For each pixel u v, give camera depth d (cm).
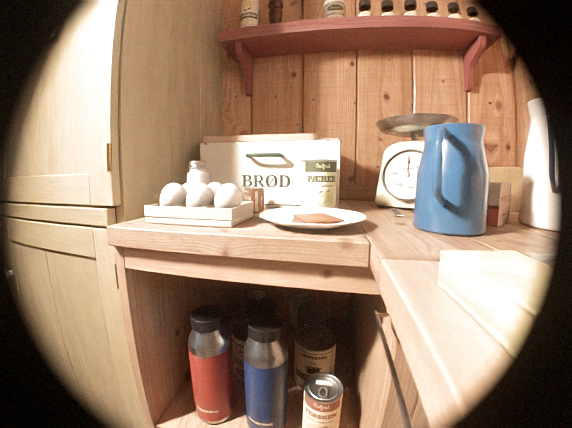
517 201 50.1
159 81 53.3
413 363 12.4
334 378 45.4
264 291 87.7
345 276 31.1
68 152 45.3
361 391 46.1
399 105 74.8
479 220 30.3
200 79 71.2
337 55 76.9
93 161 43.2
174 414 46.1
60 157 46.0
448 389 8.2
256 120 84.7
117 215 45.9
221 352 43.7
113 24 39.5
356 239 30.2
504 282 10.9
